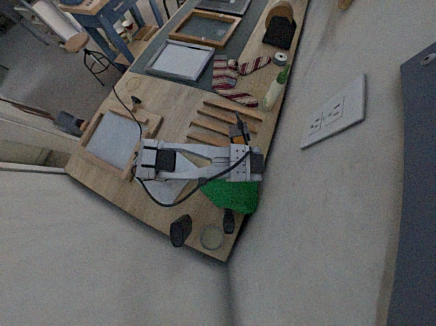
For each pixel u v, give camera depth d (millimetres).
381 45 107
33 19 1490
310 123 203
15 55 1961
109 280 172
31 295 114
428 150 53
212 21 562
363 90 112
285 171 253
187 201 379
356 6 169
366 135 100
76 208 292
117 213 370
